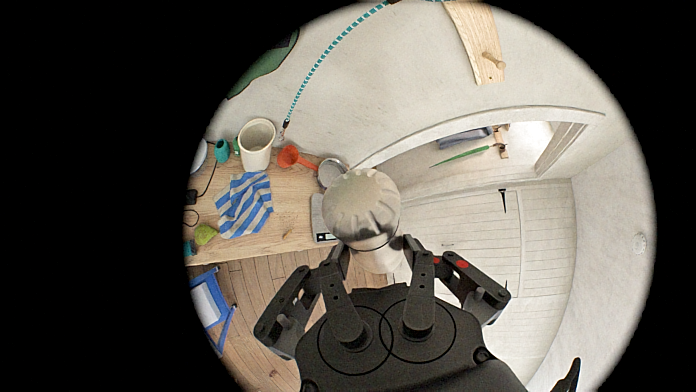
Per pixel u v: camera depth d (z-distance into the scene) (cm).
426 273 7.0
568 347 45.6
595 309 32.2
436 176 144.1
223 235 11.2
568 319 64.8
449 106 30.0
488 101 25.6
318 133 31.1
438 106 30.2
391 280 189.4
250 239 21.1
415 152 154.8
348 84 17.2
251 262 50.1
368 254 9.8
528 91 16.6
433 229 151.2
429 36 7.4
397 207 6.3
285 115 16.7
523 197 101.8
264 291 55.8
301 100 15.3
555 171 66.9
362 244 6.0
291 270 82.9
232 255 14.2
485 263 124.9
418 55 12.5
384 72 16.4
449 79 19.6
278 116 15.3
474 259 130.5
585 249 59.4
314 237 42.9
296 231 37.6
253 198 21.4
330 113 24.8
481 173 112.0
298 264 90.0
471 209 128.9
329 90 16.8
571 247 77.4
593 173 38.2
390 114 32.2
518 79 14.0
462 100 26.9
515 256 109.5
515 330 105.8
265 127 14.5
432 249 153.5
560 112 17.0
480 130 103.0
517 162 99.8
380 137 43.8
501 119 31.2
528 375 83.3
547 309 88.3
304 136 29.3
